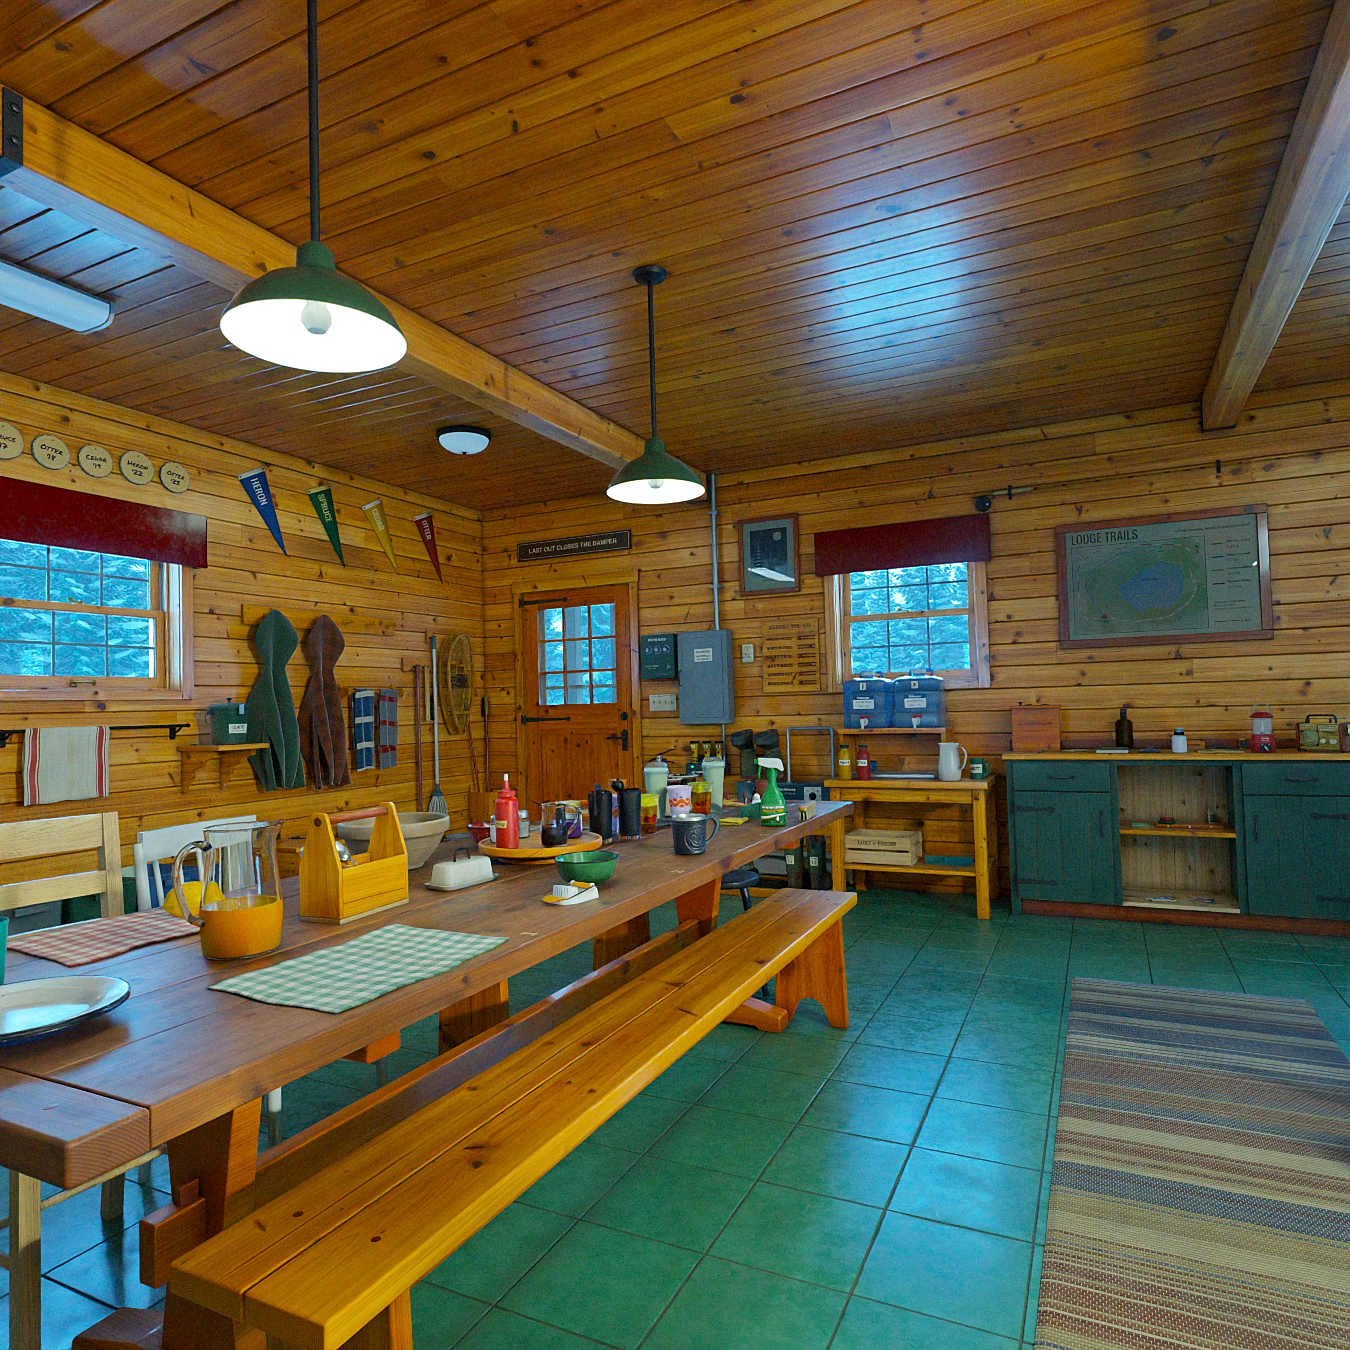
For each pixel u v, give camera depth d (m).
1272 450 4.565
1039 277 3.256
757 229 2.871
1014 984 3.546
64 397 4.077
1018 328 3.703
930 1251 1.851
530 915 1.737
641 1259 1.851
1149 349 3.969
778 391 4.374
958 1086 2.632
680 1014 2.035
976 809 4.620
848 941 4.247
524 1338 1.628
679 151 2.456
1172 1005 3.244
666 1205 2.048
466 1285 1.783
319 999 1.252
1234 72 2.203
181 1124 0.957
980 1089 2.607
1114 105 2.314
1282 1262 1.775
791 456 5.538
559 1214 2.027
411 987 1.303
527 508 6.628
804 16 1.984
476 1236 1.948
